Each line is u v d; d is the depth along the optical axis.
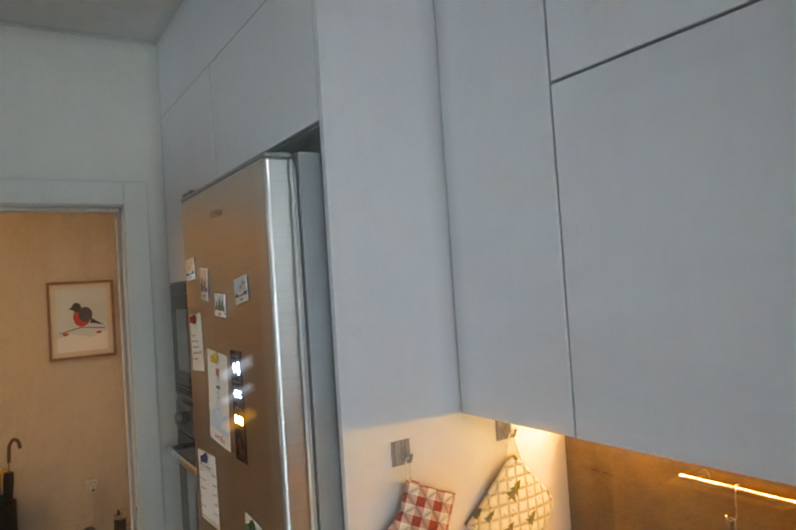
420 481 1.272
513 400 1.198
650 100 0.927
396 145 1.288
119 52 2.245
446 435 1.312
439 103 1.353
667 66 0.902
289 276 1.175
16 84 2.070
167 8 2.035
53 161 2.115
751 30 0.802
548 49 1.097
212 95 1.768
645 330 0.950
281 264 1.168
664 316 0.922
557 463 1.475
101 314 4.727
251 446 1.276
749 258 0.816
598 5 0.998
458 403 1.333
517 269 1.174
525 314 1.162
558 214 1.087
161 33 2.224
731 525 1.158
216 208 1.407
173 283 2.279
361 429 1.208
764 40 0.789
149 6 2.013
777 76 0.778
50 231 4.591
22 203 2.053
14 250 4.464
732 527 1.157
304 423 1.176
